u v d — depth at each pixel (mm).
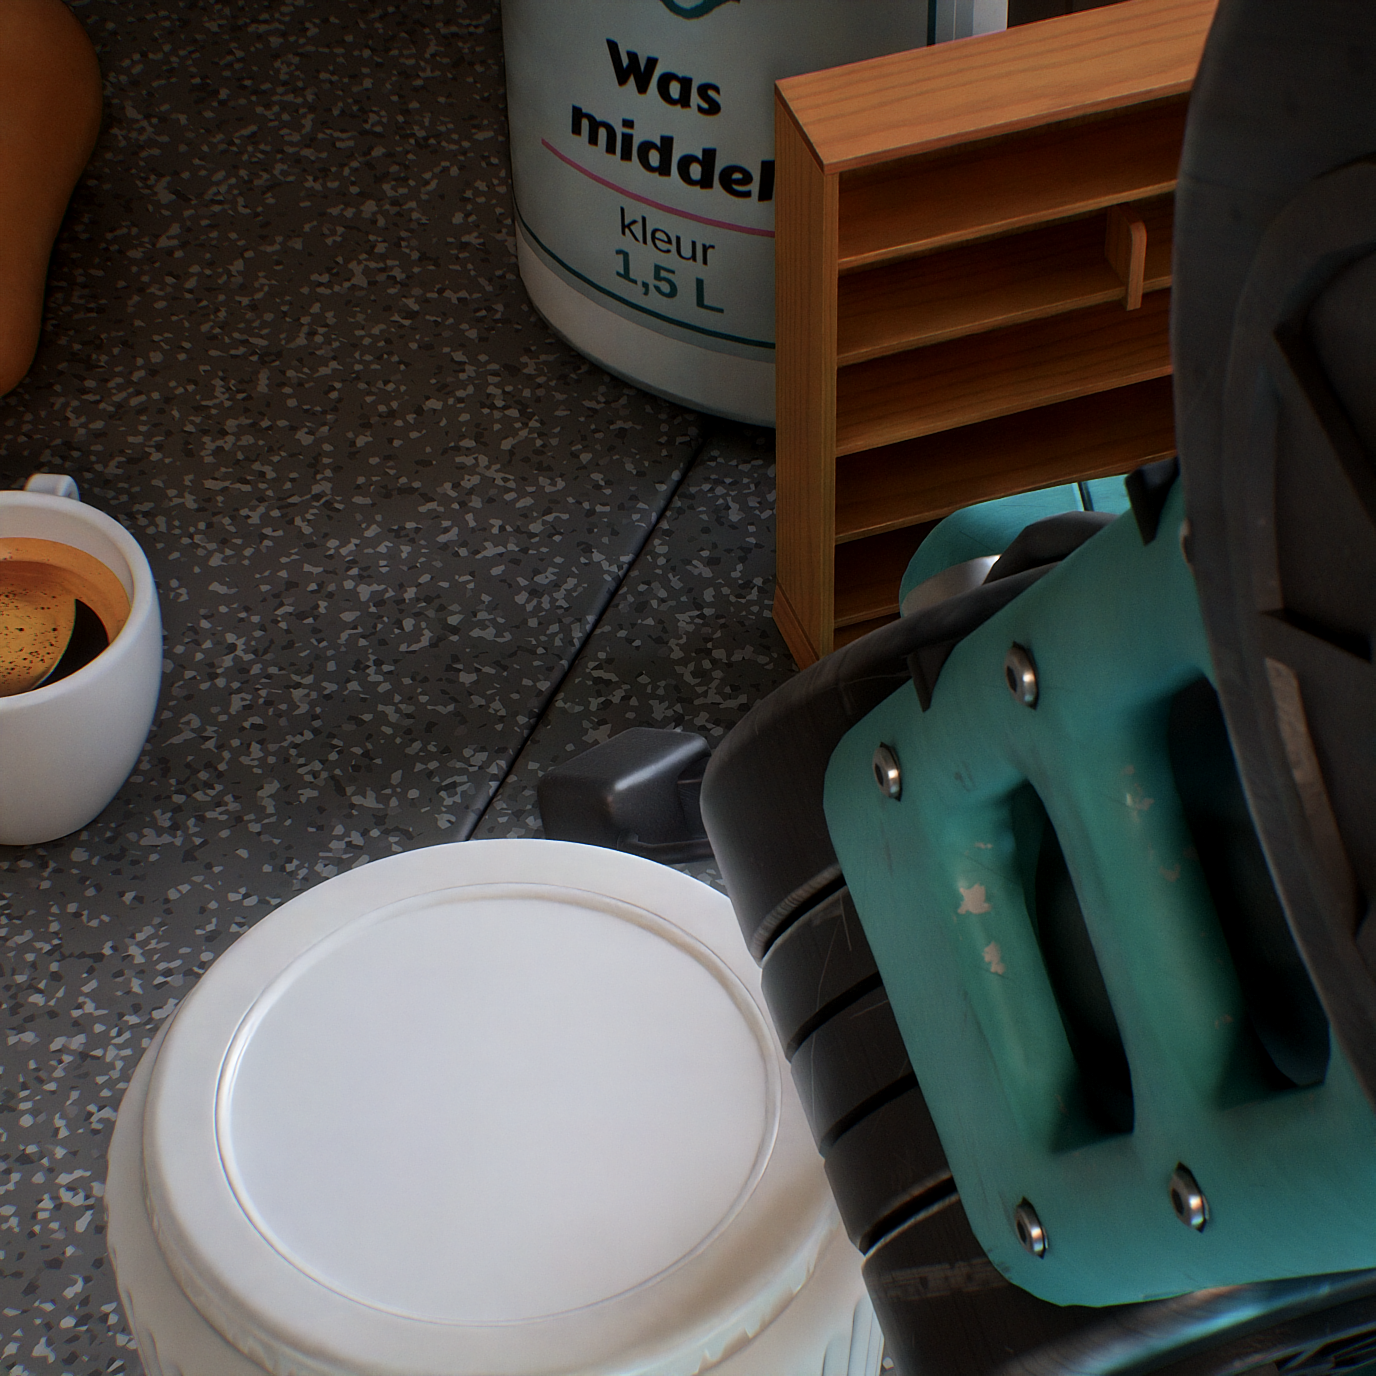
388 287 969
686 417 934
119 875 836
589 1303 529
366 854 839
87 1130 789
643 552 903
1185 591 288
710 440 929
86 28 1046
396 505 915
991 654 342
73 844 842
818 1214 538
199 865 838
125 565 826
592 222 909
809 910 426
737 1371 531
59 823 831
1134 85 777
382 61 1033
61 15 960
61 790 816
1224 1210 318
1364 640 219
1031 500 626
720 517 910
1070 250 824
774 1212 538
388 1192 543
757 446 927
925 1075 395
